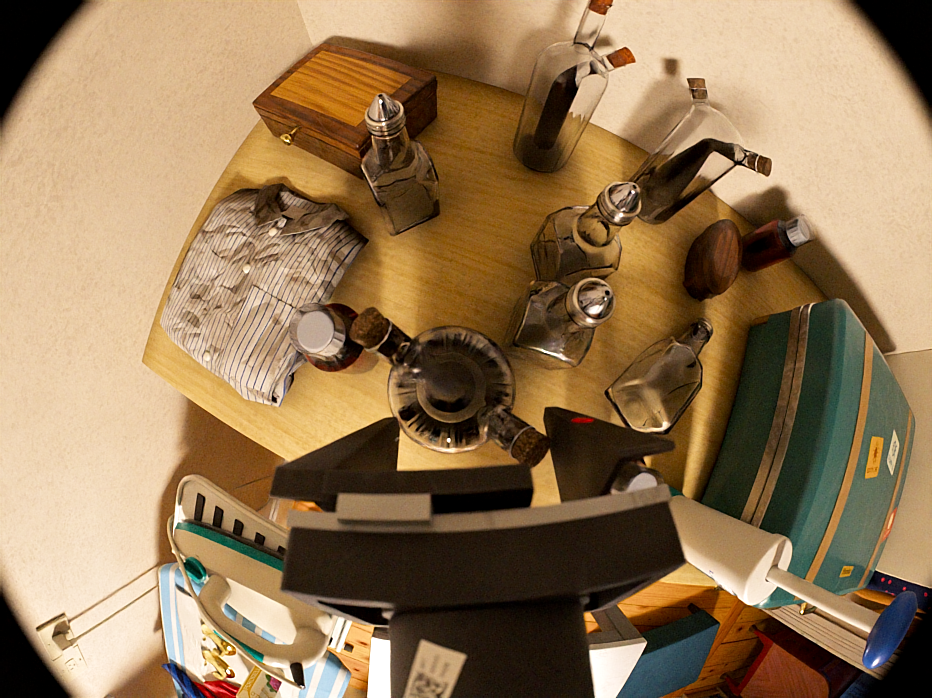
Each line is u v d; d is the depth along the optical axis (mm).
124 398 311
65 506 185
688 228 386
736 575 177
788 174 270
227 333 314
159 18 106
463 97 383
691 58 215
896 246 188
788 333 292
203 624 321
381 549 73
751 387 337
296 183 363
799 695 481
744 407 338
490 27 286
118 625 238
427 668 56
